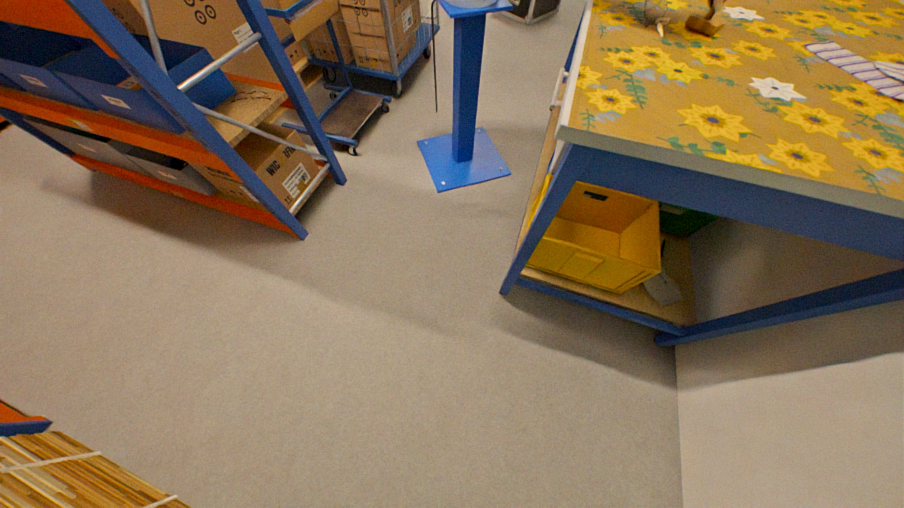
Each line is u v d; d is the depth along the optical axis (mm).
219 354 1047
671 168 439
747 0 611
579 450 900
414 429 928
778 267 770
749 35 527
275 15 1012
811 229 478
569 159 479
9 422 848
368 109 1621
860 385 543
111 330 1091
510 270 931
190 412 952
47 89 938
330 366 1026
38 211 1391
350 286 1185
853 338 574
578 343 1068
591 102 415
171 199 1428
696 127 387
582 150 455
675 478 864
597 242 1061
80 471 790
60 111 964
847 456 531
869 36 529
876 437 503
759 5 598
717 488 750
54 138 1321
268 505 831
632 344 1066
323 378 1006
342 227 1339
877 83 441
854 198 342
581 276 957
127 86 936
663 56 485
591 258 1026
